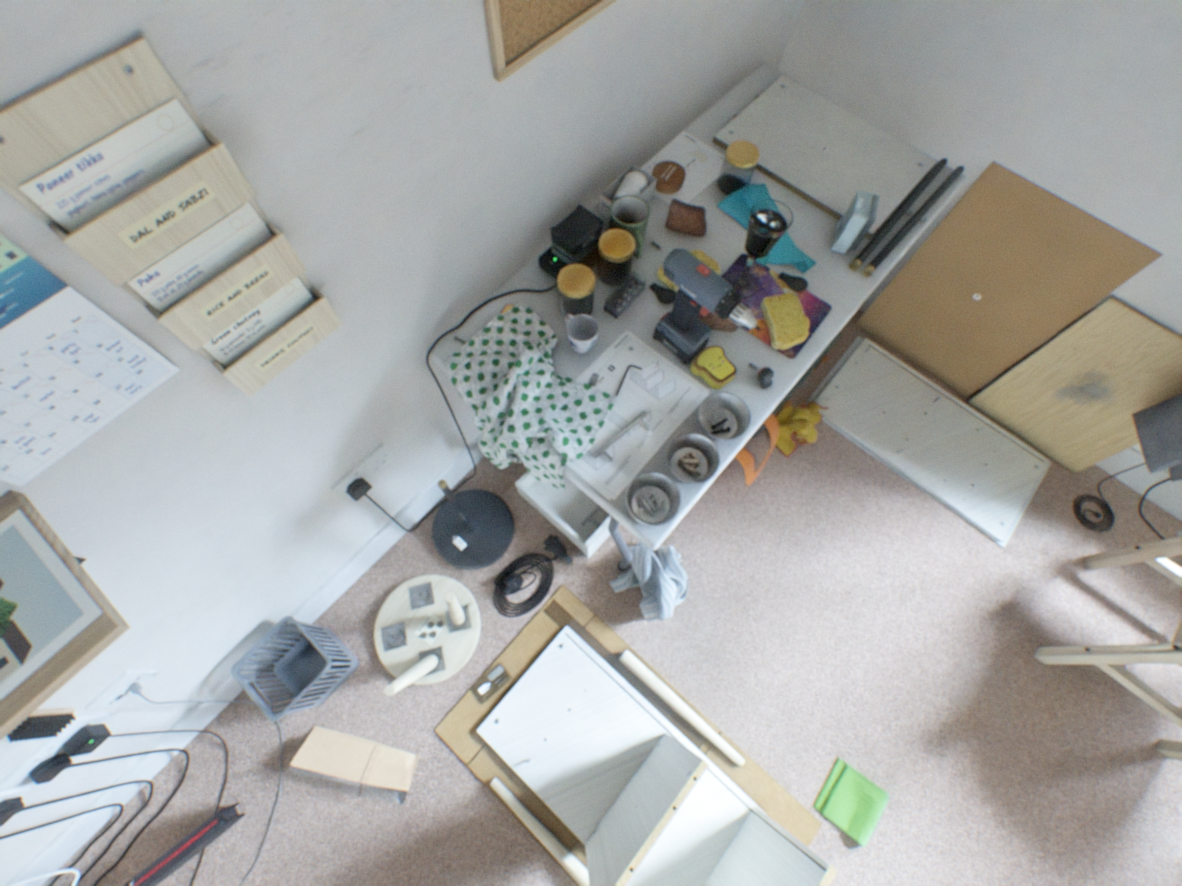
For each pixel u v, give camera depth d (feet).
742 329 3.702
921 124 4.846
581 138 3.602
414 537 5.488
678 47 3.789
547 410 3.320
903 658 5.179
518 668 5.045
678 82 4.085
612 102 3.610
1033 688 5.109
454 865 4.495
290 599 4.628
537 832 4.501
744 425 3.341
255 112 1.980
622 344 3.628
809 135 4.332
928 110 4.735
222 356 2.480
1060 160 4.359
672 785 3.638
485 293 3.911
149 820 4.557
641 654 5.134
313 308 2.619
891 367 6.286
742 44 4.470
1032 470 5.855
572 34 2.939
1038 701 5.069
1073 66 3.931
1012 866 4.589
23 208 1.655
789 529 5.615
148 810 4.583
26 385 1.955
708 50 4.121
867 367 6.278
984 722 4.992
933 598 5.393
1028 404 5.766
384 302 3.156
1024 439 6.032
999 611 5.363
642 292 3.795
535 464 3.473
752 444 5.957
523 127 3.110
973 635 5.273
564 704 4.895
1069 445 5.752
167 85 1.709
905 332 6.210
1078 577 5.506
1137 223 4.310
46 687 1.913
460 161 2.906
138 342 2.169
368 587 5.297
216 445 2.869
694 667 5.103
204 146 1.872
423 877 4.460
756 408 3.484
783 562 5.488
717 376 3.466
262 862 4.471
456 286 3.591
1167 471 5.515
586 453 3.335
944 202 4.179
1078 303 4.920
